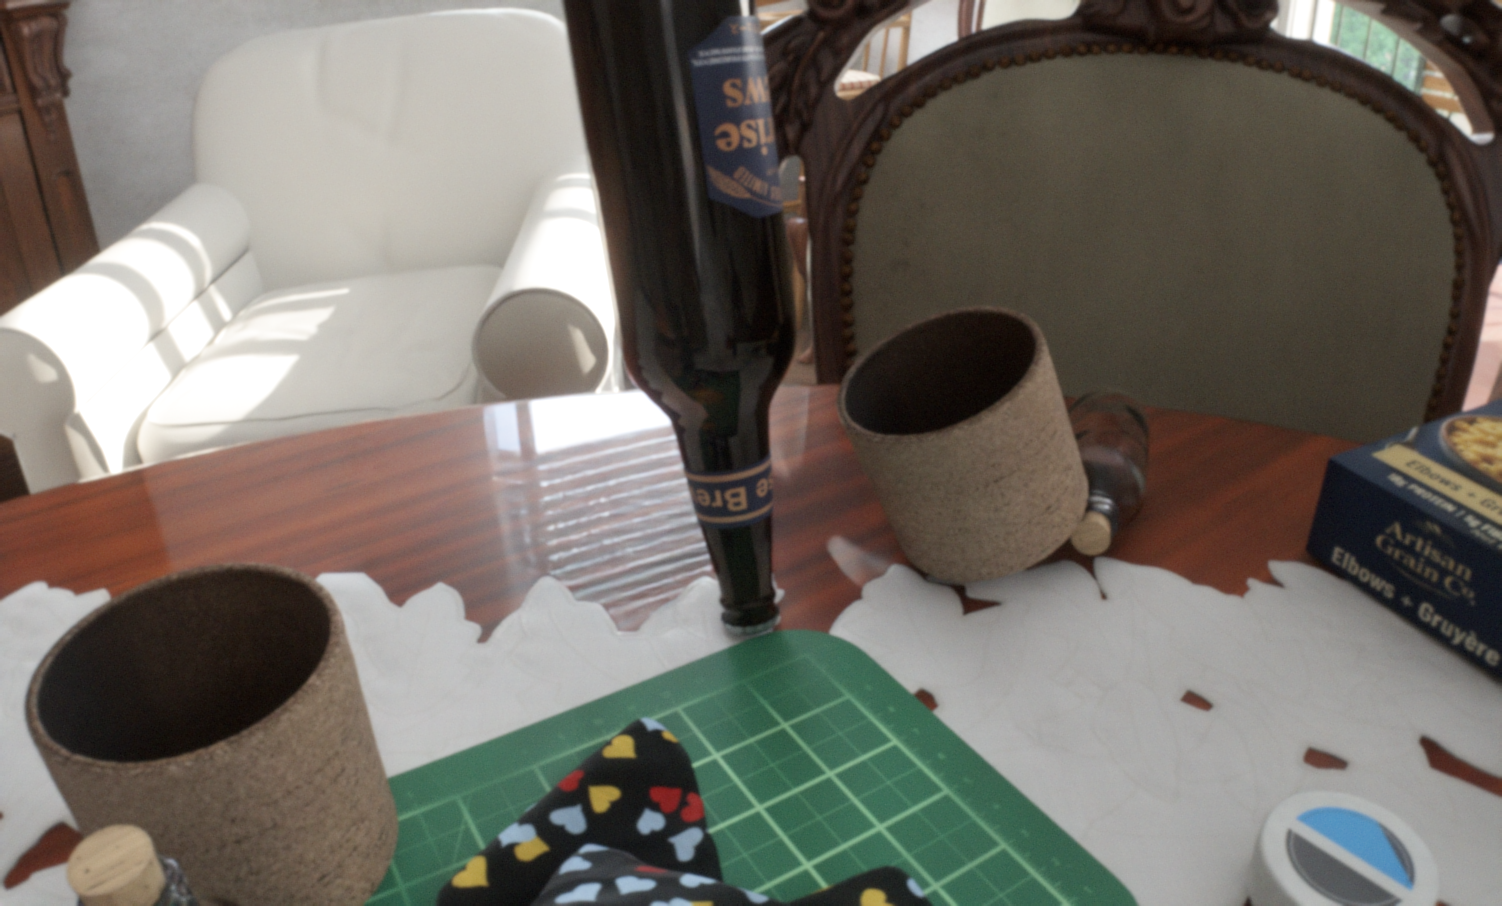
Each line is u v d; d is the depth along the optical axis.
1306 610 0.376
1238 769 0.308
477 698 0.345
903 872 0.267
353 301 1.686
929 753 0.318
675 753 0.309
